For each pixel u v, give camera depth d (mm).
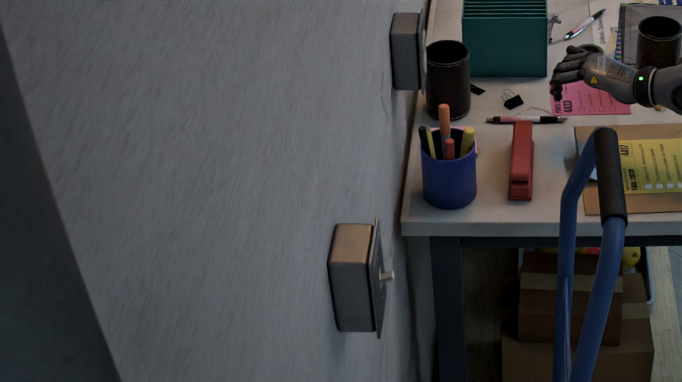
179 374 563
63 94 427
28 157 230
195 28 618
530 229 1591
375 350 1371
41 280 233
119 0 494
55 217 245
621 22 2079
